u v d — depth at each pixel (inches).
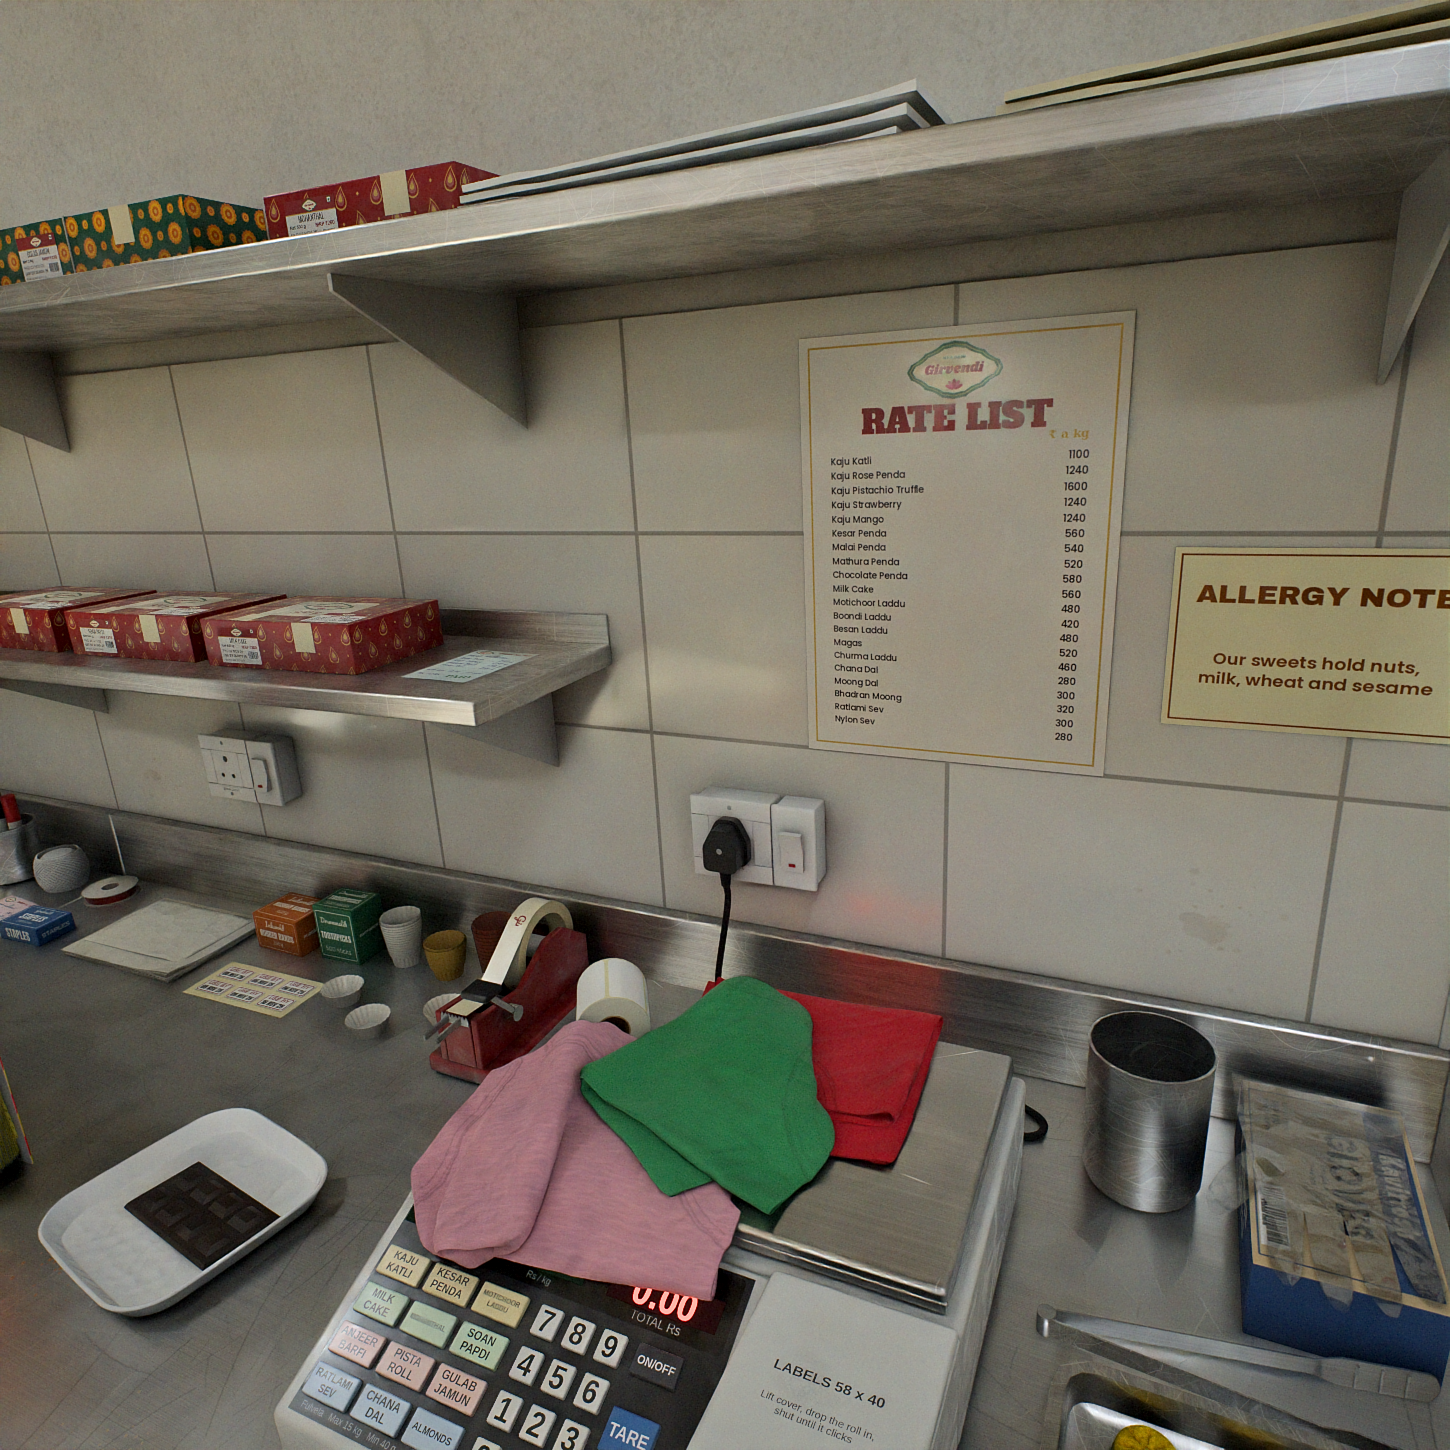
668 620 37.69
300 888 50.91
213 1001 44.13
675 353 34.41
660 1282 23.52
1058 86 19.79
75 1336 27.83
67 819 58.13
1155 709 31.20
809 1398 20.16
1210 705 30.43
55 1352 27.37
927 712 34.35
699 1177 25.26
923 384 31.19
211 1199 31.81
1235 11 25.50
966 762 34.29
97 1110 37.28
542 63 33.57
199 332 42.33
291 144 38.74
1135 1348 25.81
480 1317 24.20
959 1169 25.54
